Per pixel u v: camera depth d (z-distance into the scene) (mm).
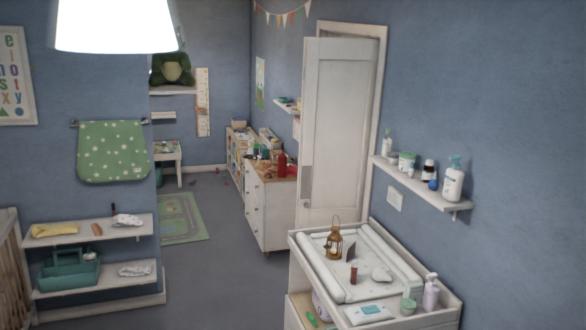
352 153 2611
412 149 2172
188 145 5667
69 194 2764
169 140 5568
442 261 1999
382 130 2447
